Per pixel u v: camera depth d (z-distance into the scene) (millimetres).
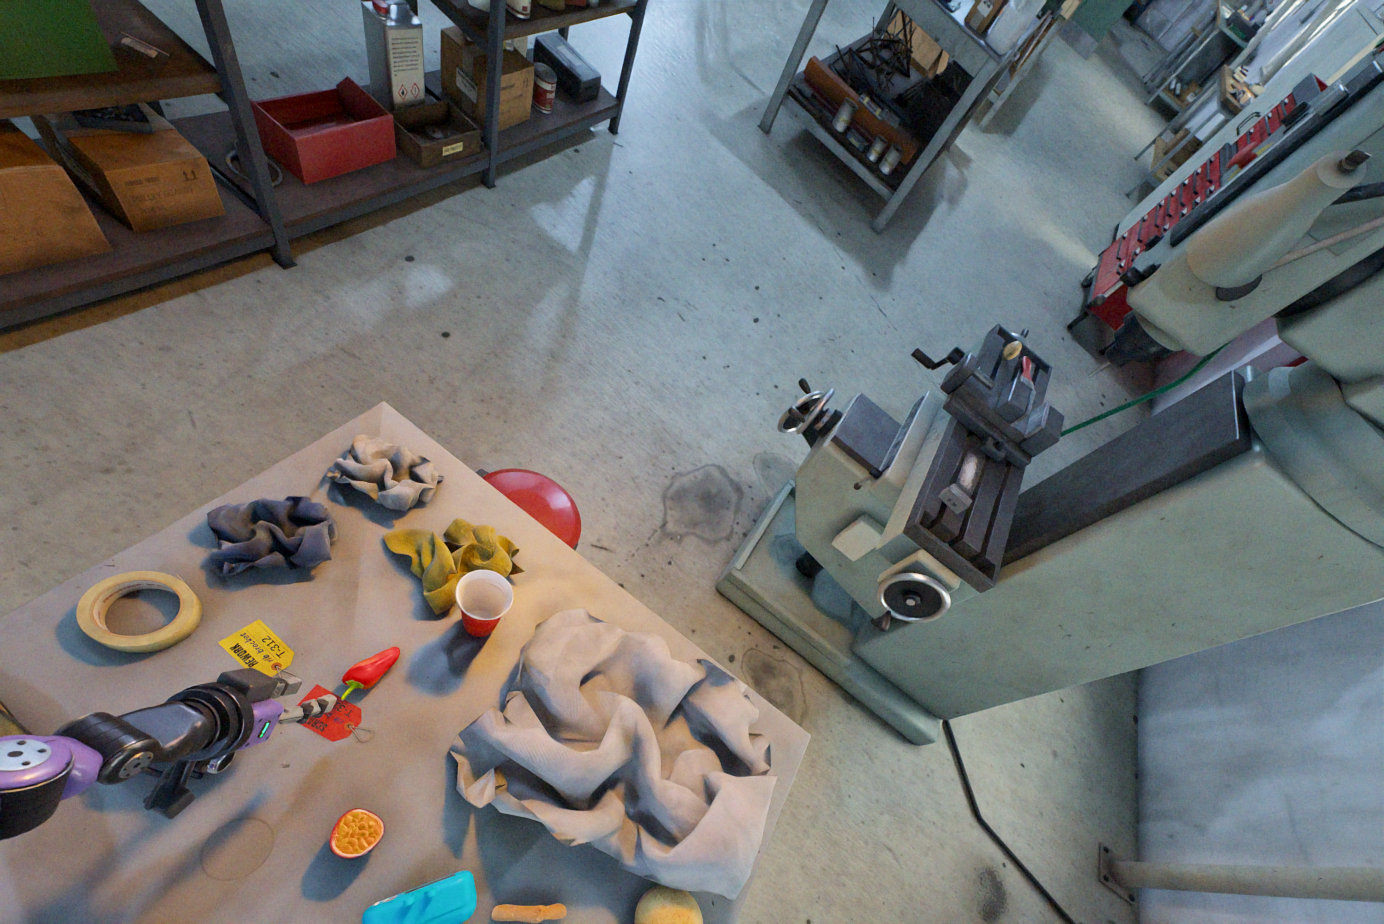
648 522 2012
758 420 2500
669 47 3635
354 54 2431
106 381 1511
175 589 680
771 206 3351
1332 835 1855
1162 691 2603
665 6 3837
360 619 767
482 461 1848
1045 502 1488
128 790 610
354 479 837
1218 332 1037
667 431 2247
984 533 1223
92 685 636
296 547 740
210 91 1471
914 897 1783
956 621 1643
